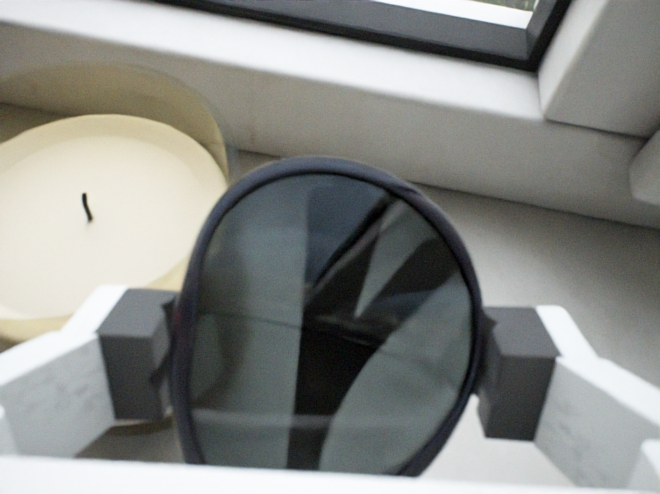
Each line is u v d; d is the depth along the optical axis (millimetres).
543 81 202
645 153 191
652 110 186
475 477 175
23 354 75
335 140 226
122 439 172
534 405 84
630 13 159
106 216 135
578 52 174
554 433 82
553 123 200
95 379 83
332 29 215
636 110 187
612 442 73
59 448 80
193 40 207
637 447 70
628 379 75
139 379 85
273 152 239
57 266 126
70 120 149
